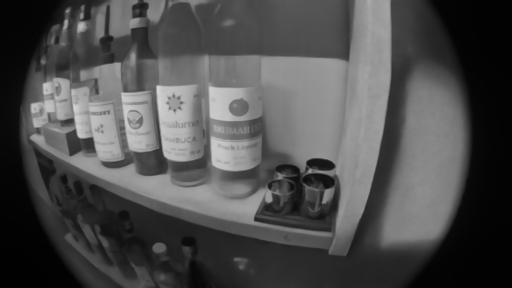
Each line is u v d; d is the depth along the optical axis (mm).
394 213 346
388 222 355
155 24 363
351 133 237
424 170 305
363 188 196
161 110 293
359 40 201
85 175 353
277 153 369
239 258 498
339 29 281
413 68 268
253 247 471
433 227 321
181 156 305
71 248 780
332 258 419
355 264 407
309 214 244
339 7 270
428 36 240
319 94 320
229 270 528
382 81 163
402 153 313
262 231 254
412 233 343
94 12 399
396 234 356
